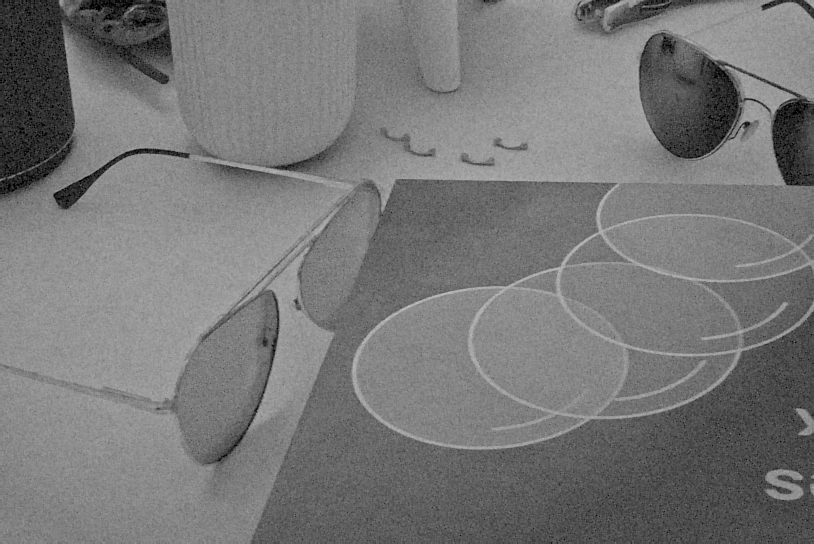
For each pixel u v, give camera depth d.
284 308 0.575
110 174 0.668
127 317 0.573
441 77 0.723
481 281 0.508
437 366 0.470
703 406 0.439
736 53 0.750
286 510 0.419
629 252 0.514
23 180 0.659
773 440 0.423
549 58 0.753
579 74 0.736
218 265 0.602
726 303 0.482
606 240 0.522
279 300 0.579
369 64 0.754
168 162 0.676
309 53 0.638
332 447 0.441
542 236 0.529
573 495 0.412
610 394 0.448
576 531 0.400
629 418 0.438
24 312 0.578
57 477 0.495
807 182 0.599
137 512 0.480
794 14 0.788
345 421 0.451
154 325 0.568
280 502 0.422
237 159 0.660
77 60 0.770
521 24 0.789
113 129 0.704
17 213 0.642
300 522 0.414
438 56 0.722
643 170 0.654
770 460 0.415
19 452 0.507
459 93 0.724
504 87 0.727
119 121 0.711
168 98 0.730
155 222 0.632
